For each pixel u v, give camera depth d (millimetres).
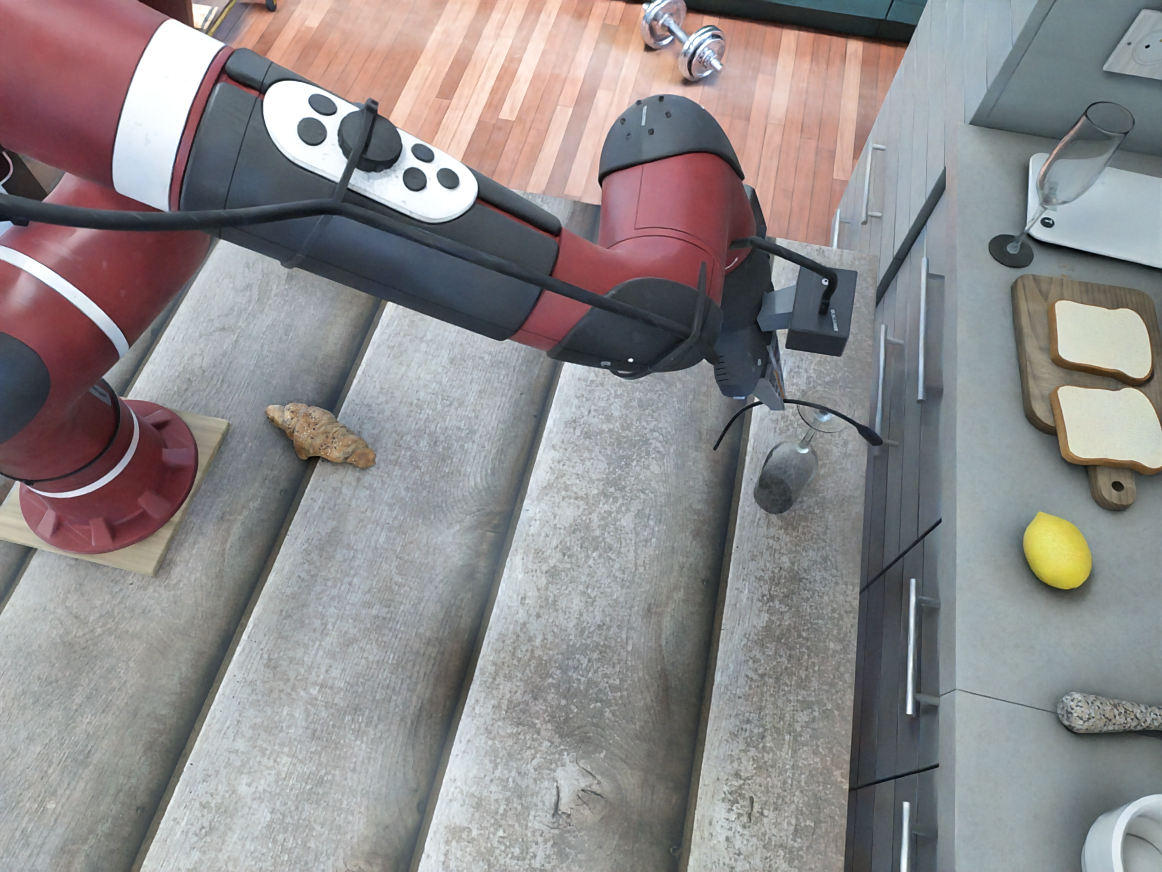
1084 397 918
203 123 361
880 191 1665
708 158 512
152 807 820
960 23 1347
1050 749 762
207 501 985
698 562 956
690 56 2470
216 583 935
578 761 847
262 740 853
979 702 782
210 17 2444
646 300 451
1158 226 1065
